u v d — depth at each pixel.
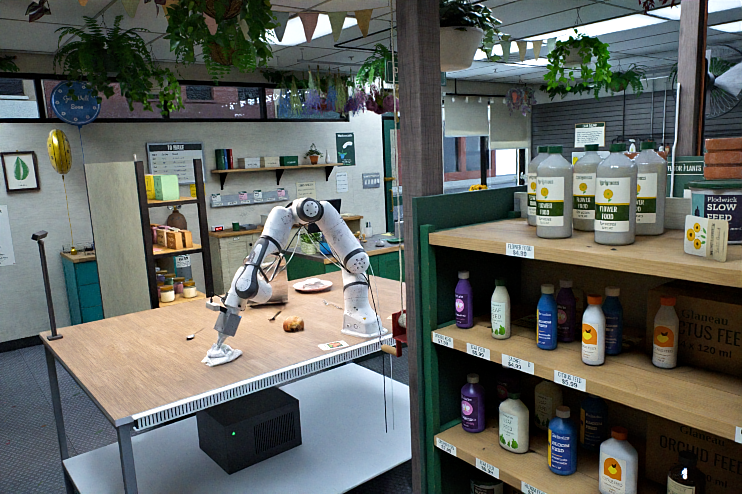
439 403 1.765
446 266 1.716
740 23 5.273
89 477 2.723
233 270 6.318
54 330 2.685
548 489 1.419
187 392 1.998
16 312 5.378
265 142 6.802
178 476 2.698
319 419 3.213
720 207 1.217
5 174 5.186
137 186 3.189
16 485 3.096
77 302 5.237
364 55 6.152
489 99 9.211
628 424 1.674
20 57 5.176
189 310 3.086
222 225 6.427
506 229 1.607
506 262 1.896
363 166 7.760
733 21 5.175
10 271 5.311
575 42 4.344
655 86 8.252
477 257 1.801
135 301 3.572
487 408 1.873
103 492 2.594
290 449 2.899
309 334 2.582
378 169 7.930
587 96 9.095
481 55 6.449
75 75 3.895
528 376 1.940
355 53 6.003
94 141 5.636
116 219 3.647
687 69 2.836
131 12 2.861
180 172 6.196
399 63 1.646
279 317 2.875
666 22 5.122
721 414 1.081
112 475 2.732
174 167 6.149
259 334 2.614
